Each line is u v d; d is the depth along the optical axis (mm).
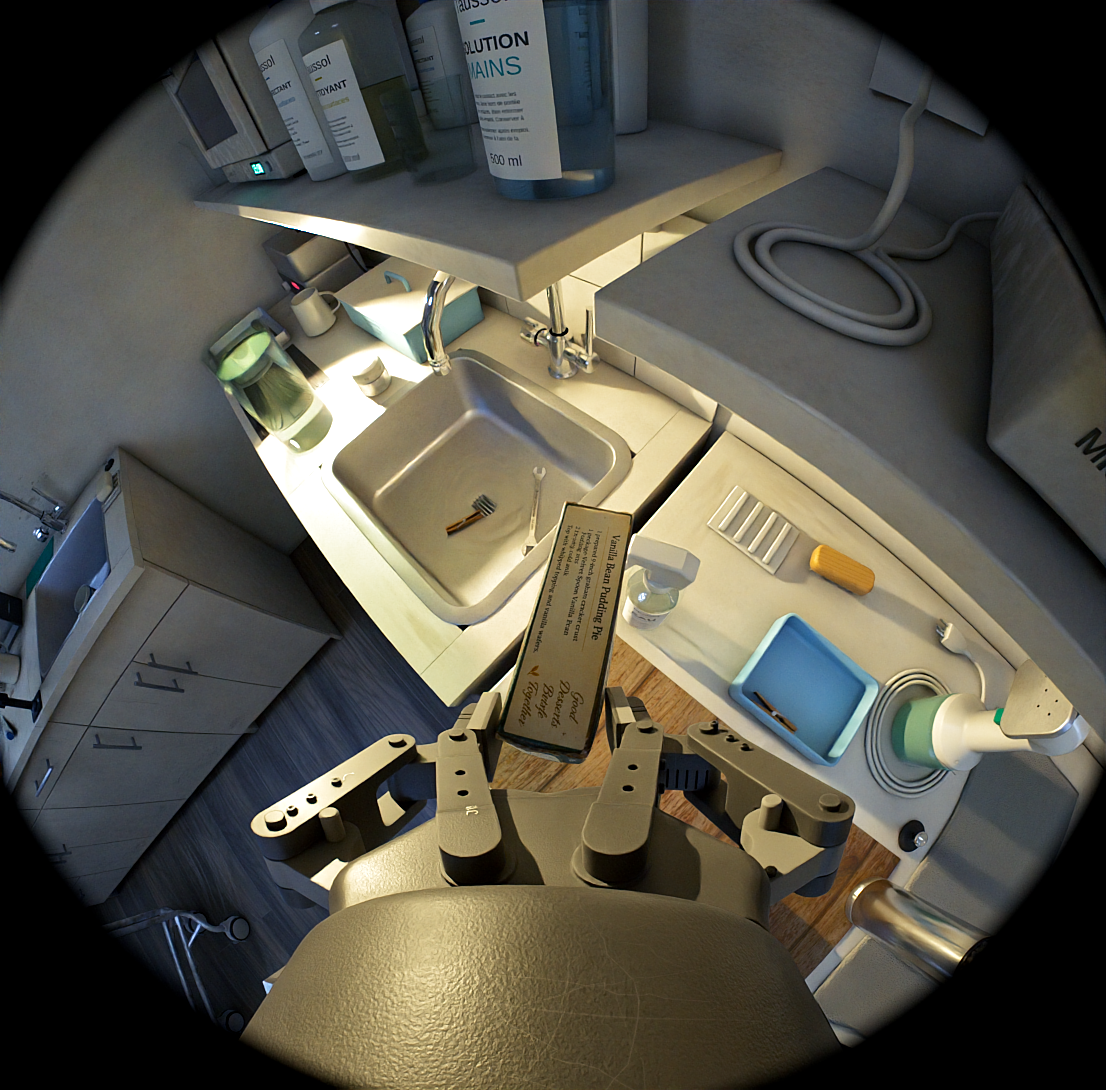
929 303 125
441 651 483
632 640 467
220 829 1102
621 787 78
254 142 252
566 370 633
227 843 1076
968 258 147
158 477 909
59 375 531
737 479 539
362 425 652
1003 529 80
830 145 193
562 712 138
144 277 592
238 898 969
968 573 89
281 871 59
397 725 1276
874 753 361
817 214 161
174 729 883
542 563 518
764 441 535
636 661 455
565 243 157
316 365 752
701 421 585
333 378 723
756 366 112
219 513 1200
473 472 776
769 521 496
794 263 137
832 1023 205
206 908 930
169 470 953
